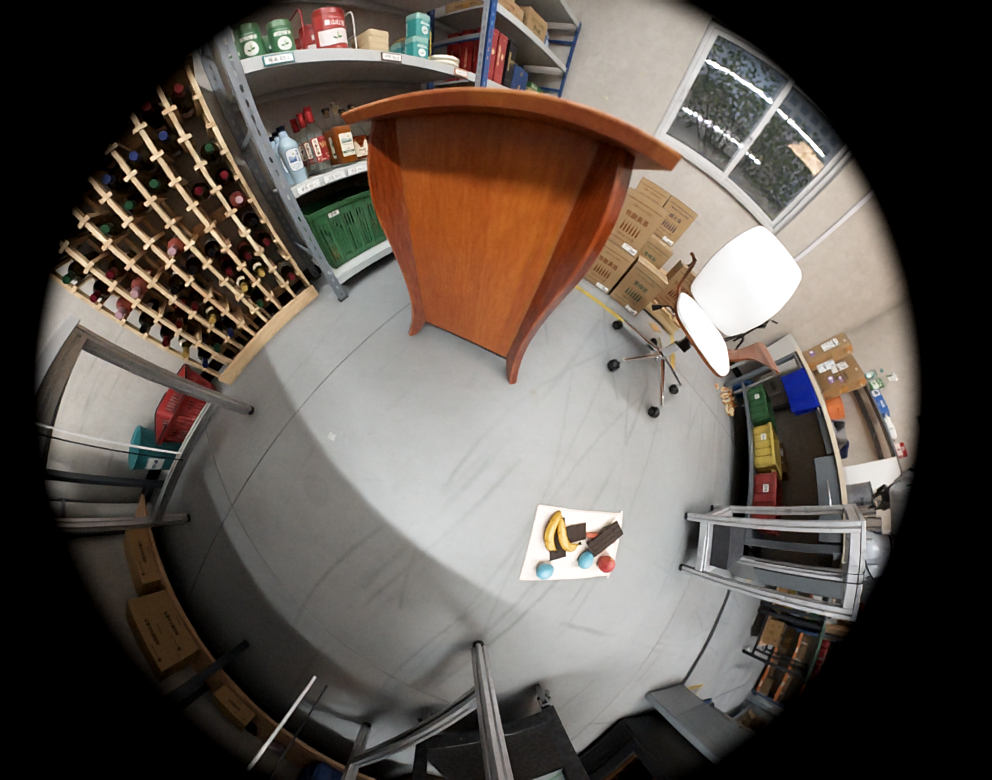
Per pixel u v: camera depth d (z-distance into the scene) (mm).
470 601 450
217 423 510
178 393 378
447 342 814
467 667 316
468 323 650
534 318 462
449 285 523
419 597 437
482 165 205
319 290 882
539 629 406
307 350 729
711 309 518
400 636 355
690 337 444
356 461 595
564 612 437
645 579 480
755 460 550
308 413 628
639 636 343
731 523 340
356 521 515
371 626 354
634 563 517
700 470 709
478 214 298
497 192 245
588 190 176
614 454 705
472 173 223
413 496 579
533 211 254
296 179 300
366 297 878
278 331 751
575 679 268
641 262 806
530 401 754
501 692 252
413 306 656
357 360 739
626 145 81
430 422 682
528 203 244
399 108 95
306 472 544
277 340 730
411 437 654
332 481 553
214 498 378
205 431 473
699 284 516
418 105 92
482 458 655
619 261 896
